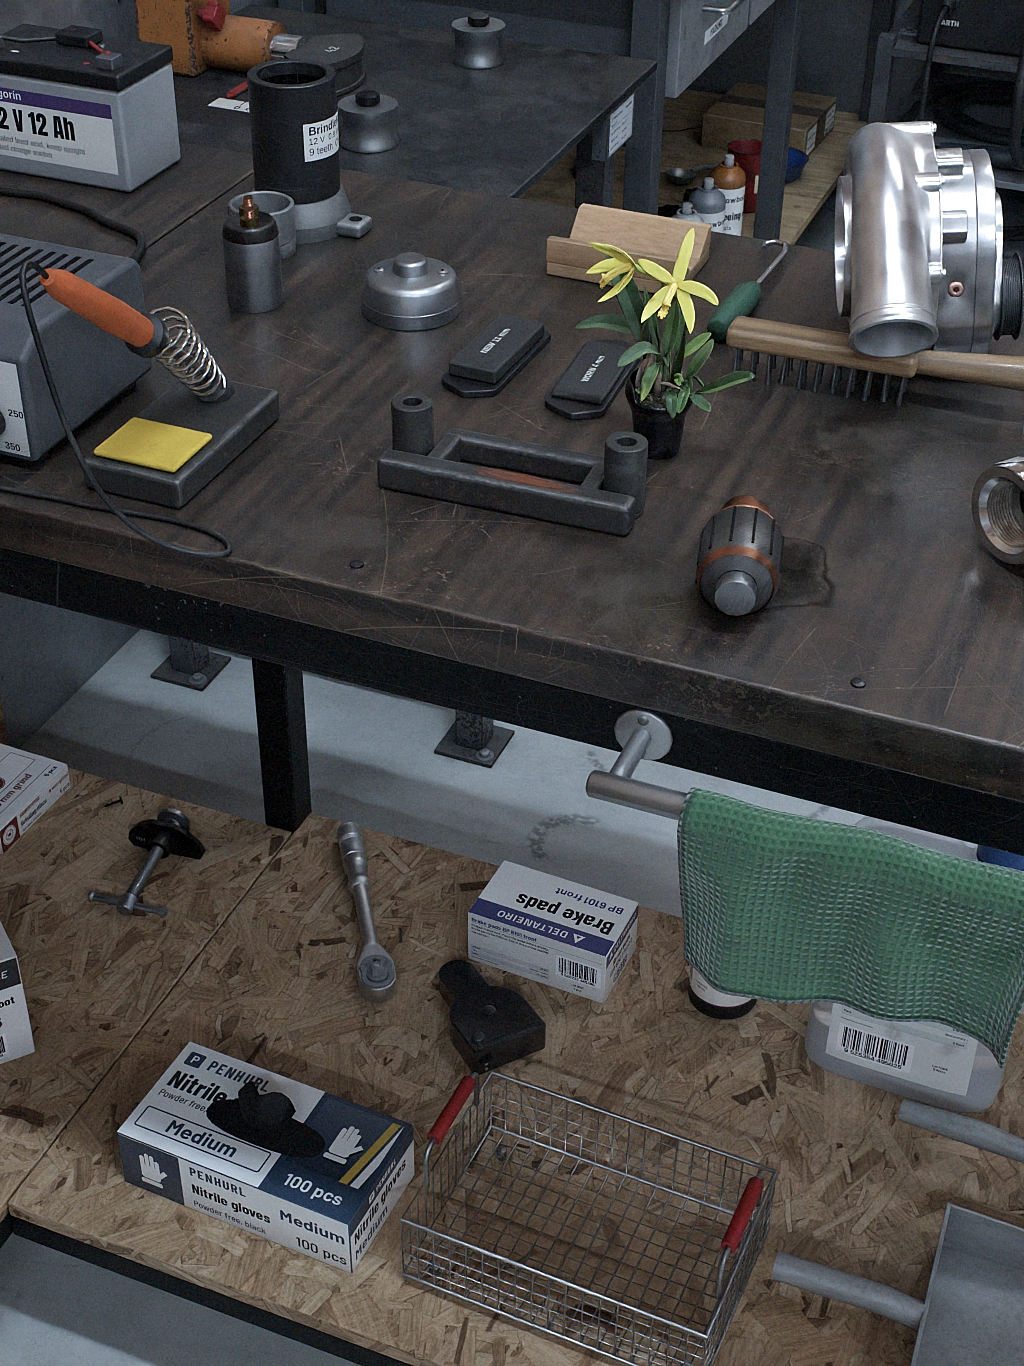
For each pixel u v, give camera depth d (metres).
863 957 1.046
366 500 1.206
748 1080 1.821
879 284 1.230
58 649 2.580
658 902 2.316
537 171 2.106
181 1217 1.684
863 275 1.241
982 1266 1.647
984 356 1.283
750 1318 1.606
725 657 1.071
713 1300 1.620
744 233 3.554
